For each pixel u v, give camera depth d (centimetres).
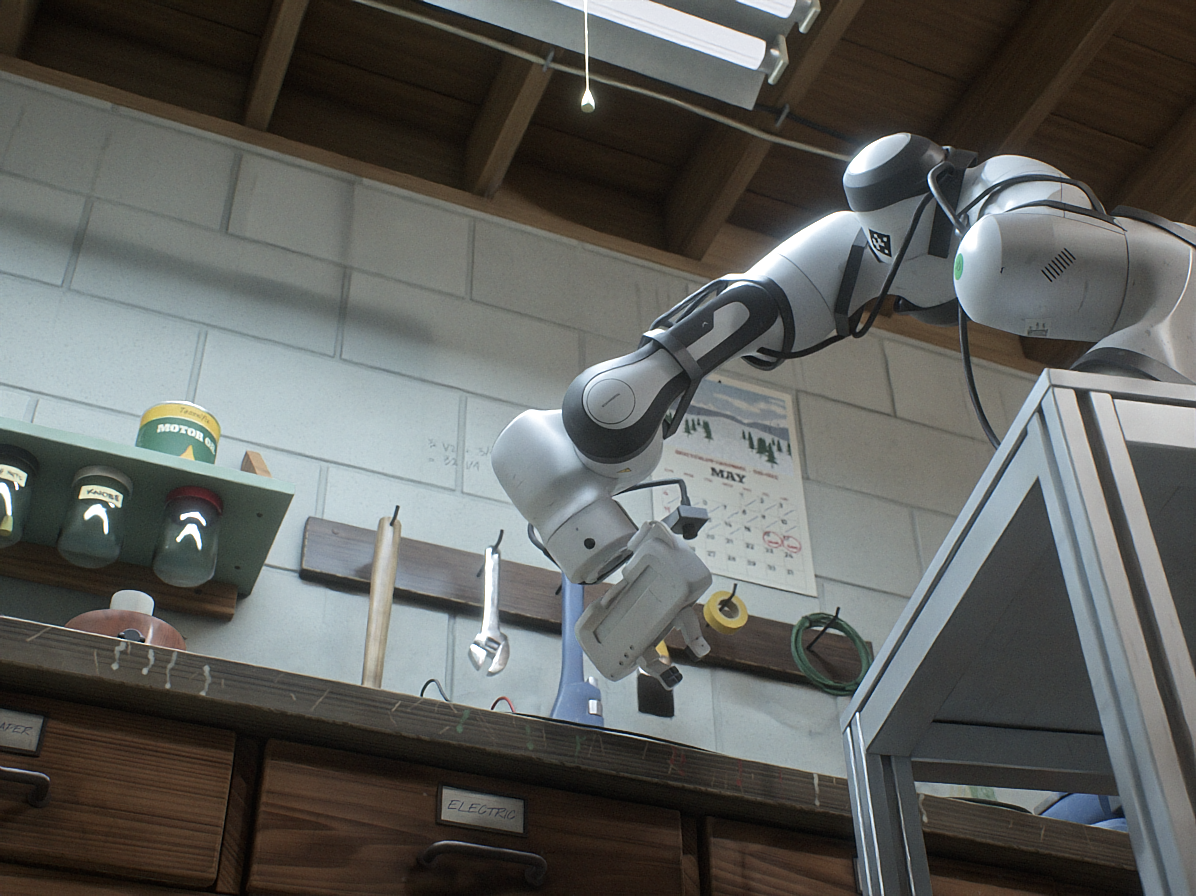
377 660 204.2
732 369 280.9
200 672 133.0
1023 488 101.0
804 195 313.5
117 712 131.5
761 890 145.6
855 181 165.6
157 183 253.5
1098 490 93.2
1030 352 329.0
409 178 278.4
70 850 123.0
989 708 127.4
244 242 253.1
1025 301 135.1
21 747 126.4
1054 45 269.4
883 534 270.1
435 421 245.8
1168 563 112.9
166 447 202.0
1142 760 82.5
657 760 145.9
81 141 252.5
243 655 207.5
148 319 235.7
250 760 135.3
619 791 145.7
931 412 295.8
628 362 162.8
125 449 191.2
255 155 266.9
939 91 295.2
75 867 123.9
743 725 233.1
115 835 125.1
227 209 256.6
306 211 262.9
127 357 229.9
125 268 240.0
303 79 289.5
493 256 274.5
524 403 255.7
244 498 197.3
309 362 243.0
